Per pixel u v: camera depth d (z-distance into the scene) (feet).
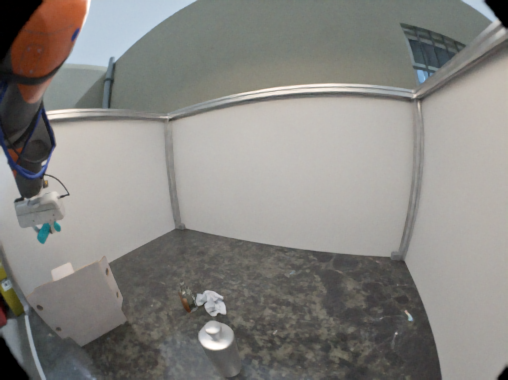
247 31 2.982
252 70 3.224
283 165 3.010
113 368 0.761
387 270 2.303
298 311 1.830
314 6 2.299
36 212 0.720
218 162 3.465
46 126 0.508
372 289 1.986
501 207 0.486
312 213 3.021
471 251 0.822
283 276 2.505
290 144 2.880
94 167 2.233
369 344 1.205
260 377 1.042
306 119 2.682
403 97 1.951
